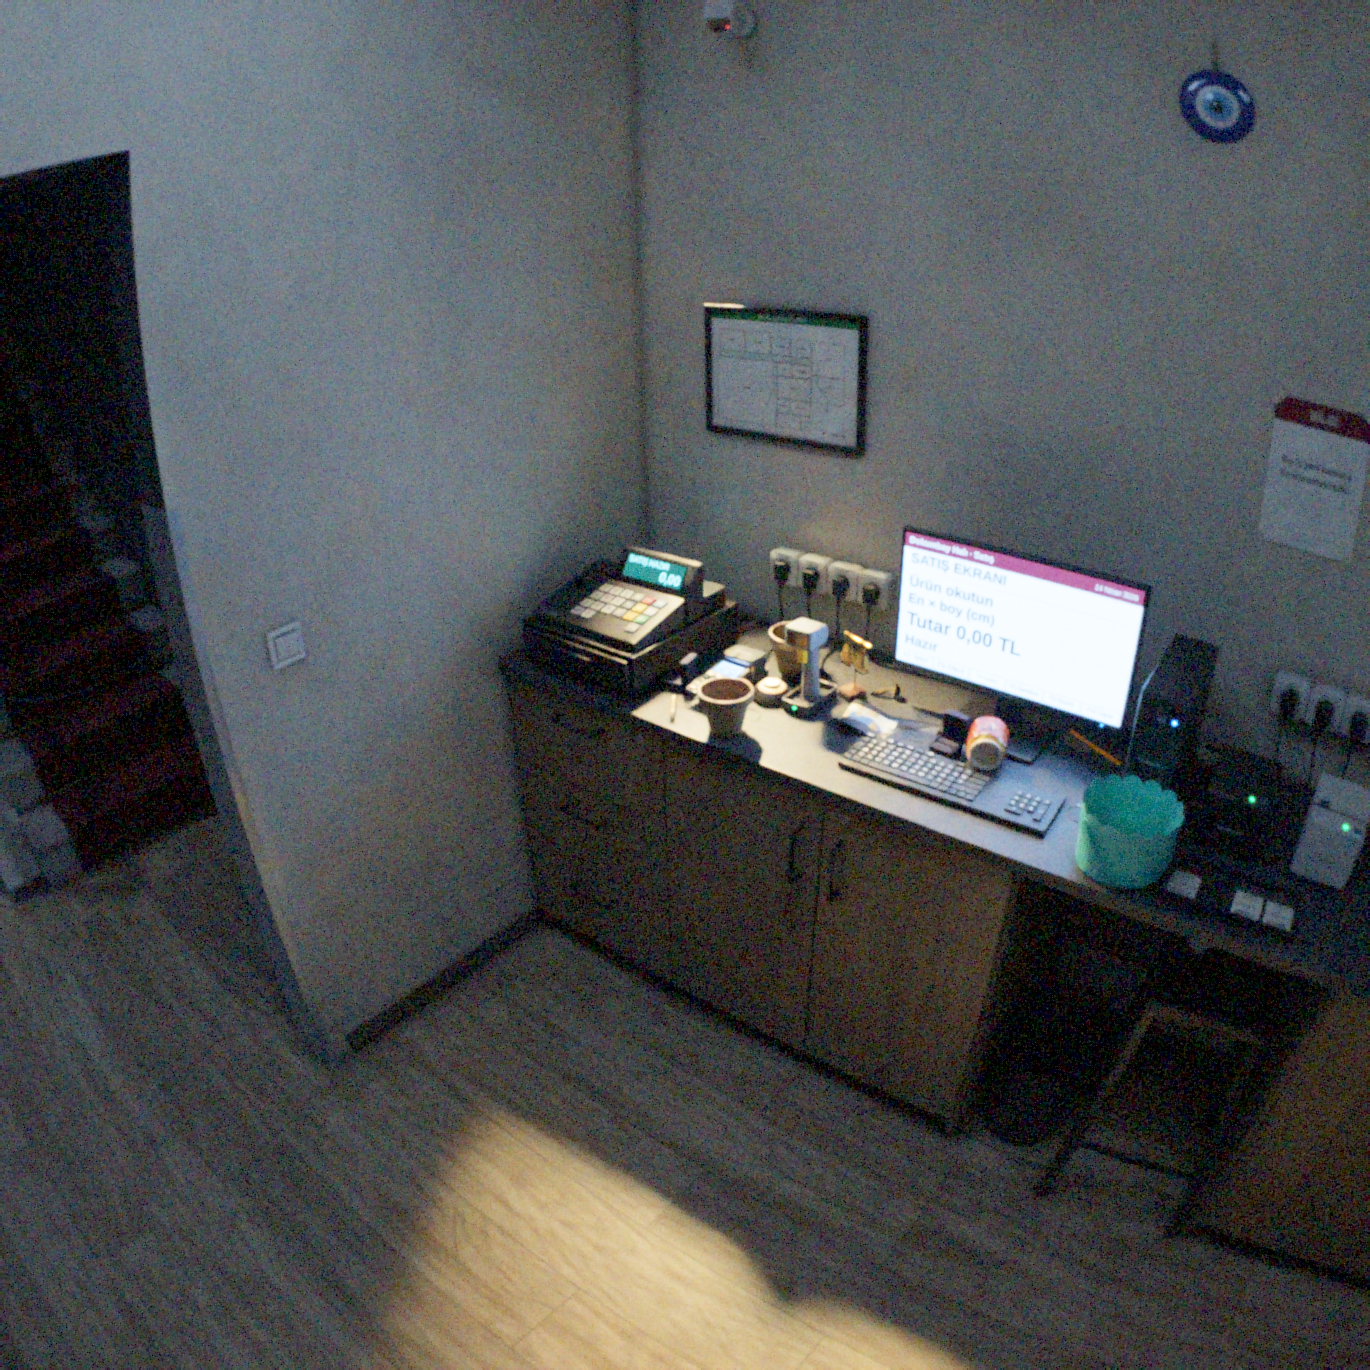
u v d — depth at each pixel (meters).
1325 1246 1.401
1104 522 1.863
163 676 3.514
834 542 2.323
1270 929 1.353
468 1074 2.269
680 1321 1.641
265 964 2.597
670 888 2.296
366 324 1.796
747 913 2.151
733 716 1.963
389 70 1.597
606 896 2.486
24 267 3.893
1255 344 1.505
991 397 1.919
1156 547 1.806
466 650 2.290
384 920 2.299
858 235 1.952
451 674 2.273
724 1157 2.042
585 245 2.192
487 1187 1.953
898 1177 1.959
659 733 2.068
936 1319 1.601
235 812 1.897
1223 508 1.678
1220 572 1.731
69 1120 1.954
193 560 1.647
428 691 2.228
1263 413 1.549
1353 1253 1.353
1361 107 1.139
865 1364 1.519
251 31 1.325
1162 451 1.721
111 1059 2.180
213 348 1.543
